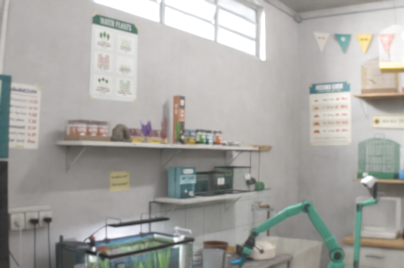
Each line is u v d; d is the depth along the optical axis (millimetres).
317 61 4204
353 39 3975
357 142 3938
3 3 1893
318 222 2494
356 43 3956
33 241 2032
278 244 3692
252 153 3602
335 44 4088
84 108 2289
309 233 4202
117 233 2463
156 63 2719
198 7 3164
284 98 4058
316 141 4193
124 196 2509
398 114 3689
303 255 3166
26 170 2013
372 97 3674
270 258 2916
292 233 4201
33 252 2029
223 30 3410
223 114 3280
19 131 1982
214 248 2620
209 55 3149
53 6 2120
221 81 3263
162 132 2517
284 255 3022
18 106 1977
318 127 4183
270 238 3661
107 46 2406
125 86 2515
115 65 2454
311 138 4226
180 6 3032
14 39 1953
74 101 2238
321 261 4107
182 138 2745
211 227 3149
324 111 4148
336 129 4068
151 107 2686
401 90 3686
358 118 3937
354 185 3941
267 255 2900
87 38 2298
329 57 4127
